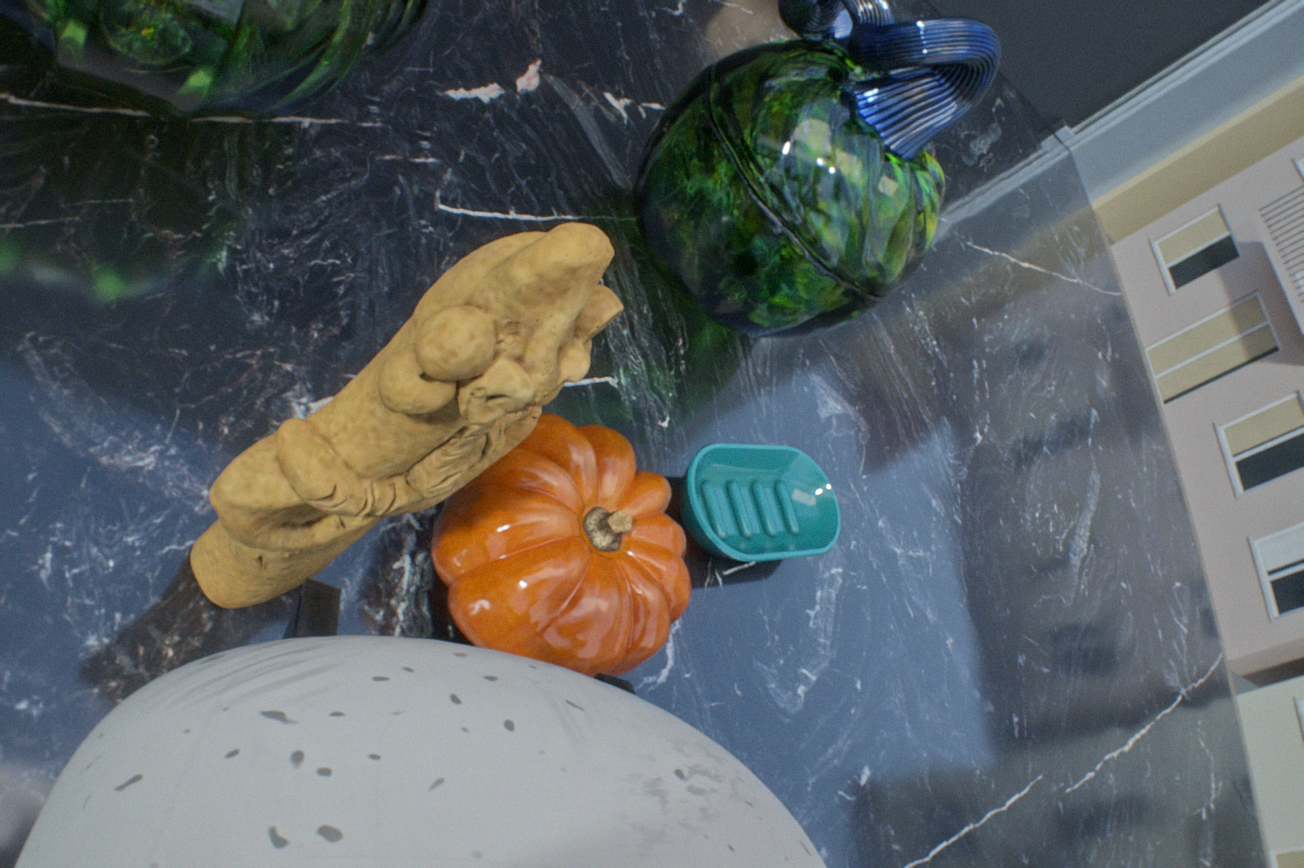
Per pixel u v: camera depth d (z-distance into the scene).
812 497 0.413
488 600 0.255
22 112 0.253
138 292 0.260
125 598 0.226
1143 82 0.994
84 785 0.059
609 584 0.264
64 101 0.264
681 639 0.346
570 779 0.064
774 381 0.449
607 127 0.447
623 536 0.282
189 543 0.243
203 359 0.266
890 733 0.403
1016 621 0.515
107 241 0.258
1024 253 0.780
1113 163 1.316
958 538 0.506
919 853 0.384
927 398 0.546
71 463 0.229
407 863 0.051
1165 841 0.544
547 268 0.142
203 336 0.269
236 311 0.280
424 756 0.061
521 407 0.160
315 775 0.057
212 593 0.236
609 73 0.469
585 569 0.264
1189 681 0.667
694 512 0.352
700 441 0.397
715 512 0.371
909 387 0.536
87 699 0.210
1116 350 0.855
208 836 0.051
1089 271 0.902
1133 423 0.802
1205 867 0.571
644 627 0.274
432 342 0.145
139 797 0.055
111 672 0.216
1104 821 0.500
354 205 0.327
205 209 0.285
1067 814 0.476
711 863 0.062
